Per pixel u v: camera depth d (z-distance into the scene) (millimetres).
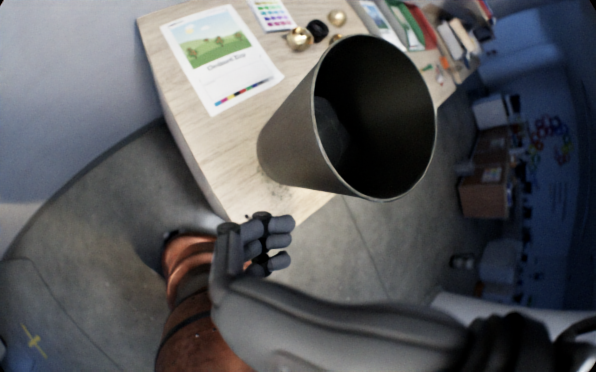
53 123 356
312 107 174
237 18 444
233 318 56
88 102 452
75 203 796
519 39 3298
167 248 865
